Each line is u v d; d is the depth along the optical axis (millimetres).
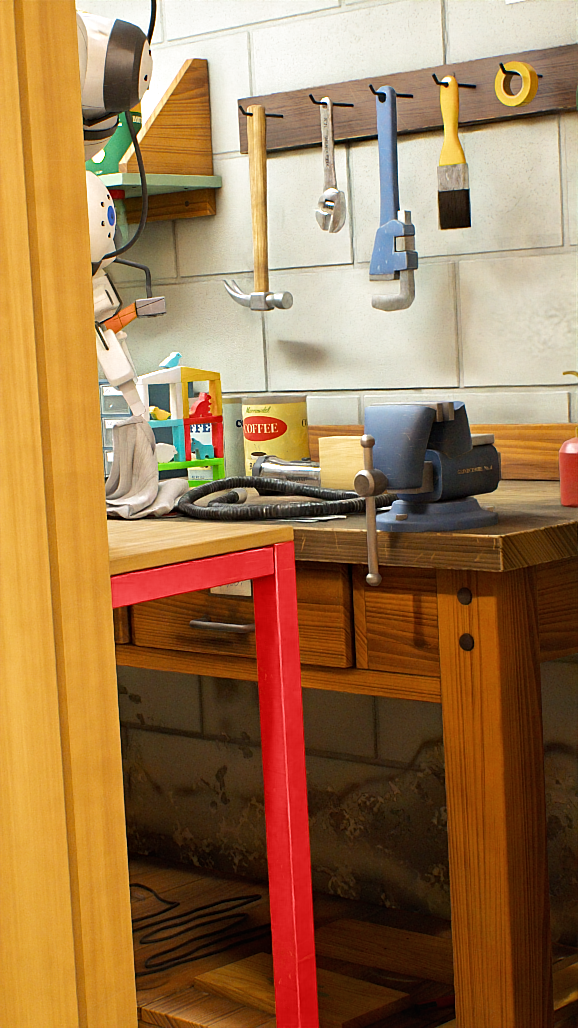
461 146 2796
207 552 1929
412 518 2242
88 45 2149
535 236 2824
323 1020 2598
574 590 2385
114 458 2631
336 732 3198
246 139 3166
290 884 2053
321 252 3108
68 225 449
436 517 2236
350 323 3082
